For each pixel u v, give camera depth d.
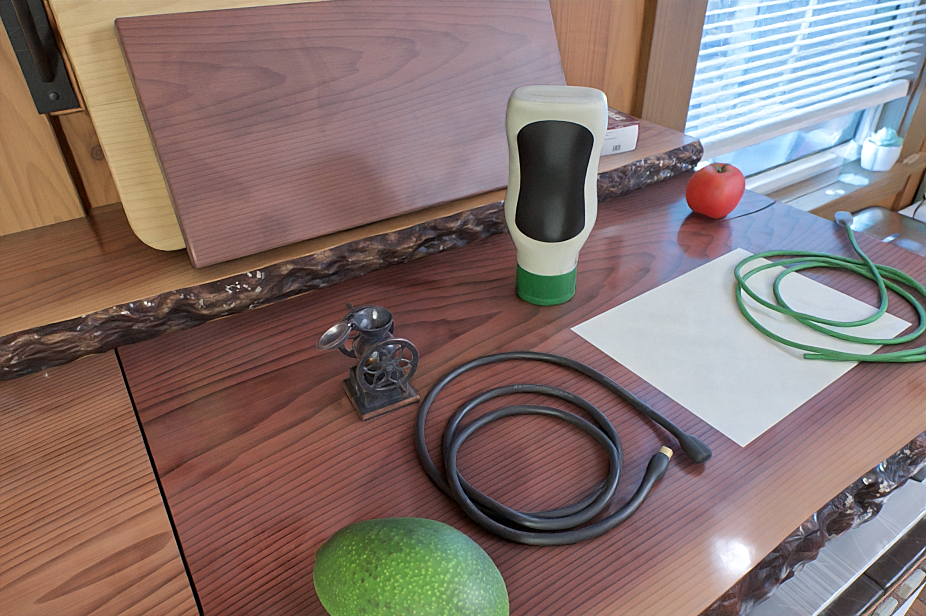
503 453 0.423
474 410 0.457
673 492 0.394
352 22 0.587
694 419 0.447
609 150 0.761
